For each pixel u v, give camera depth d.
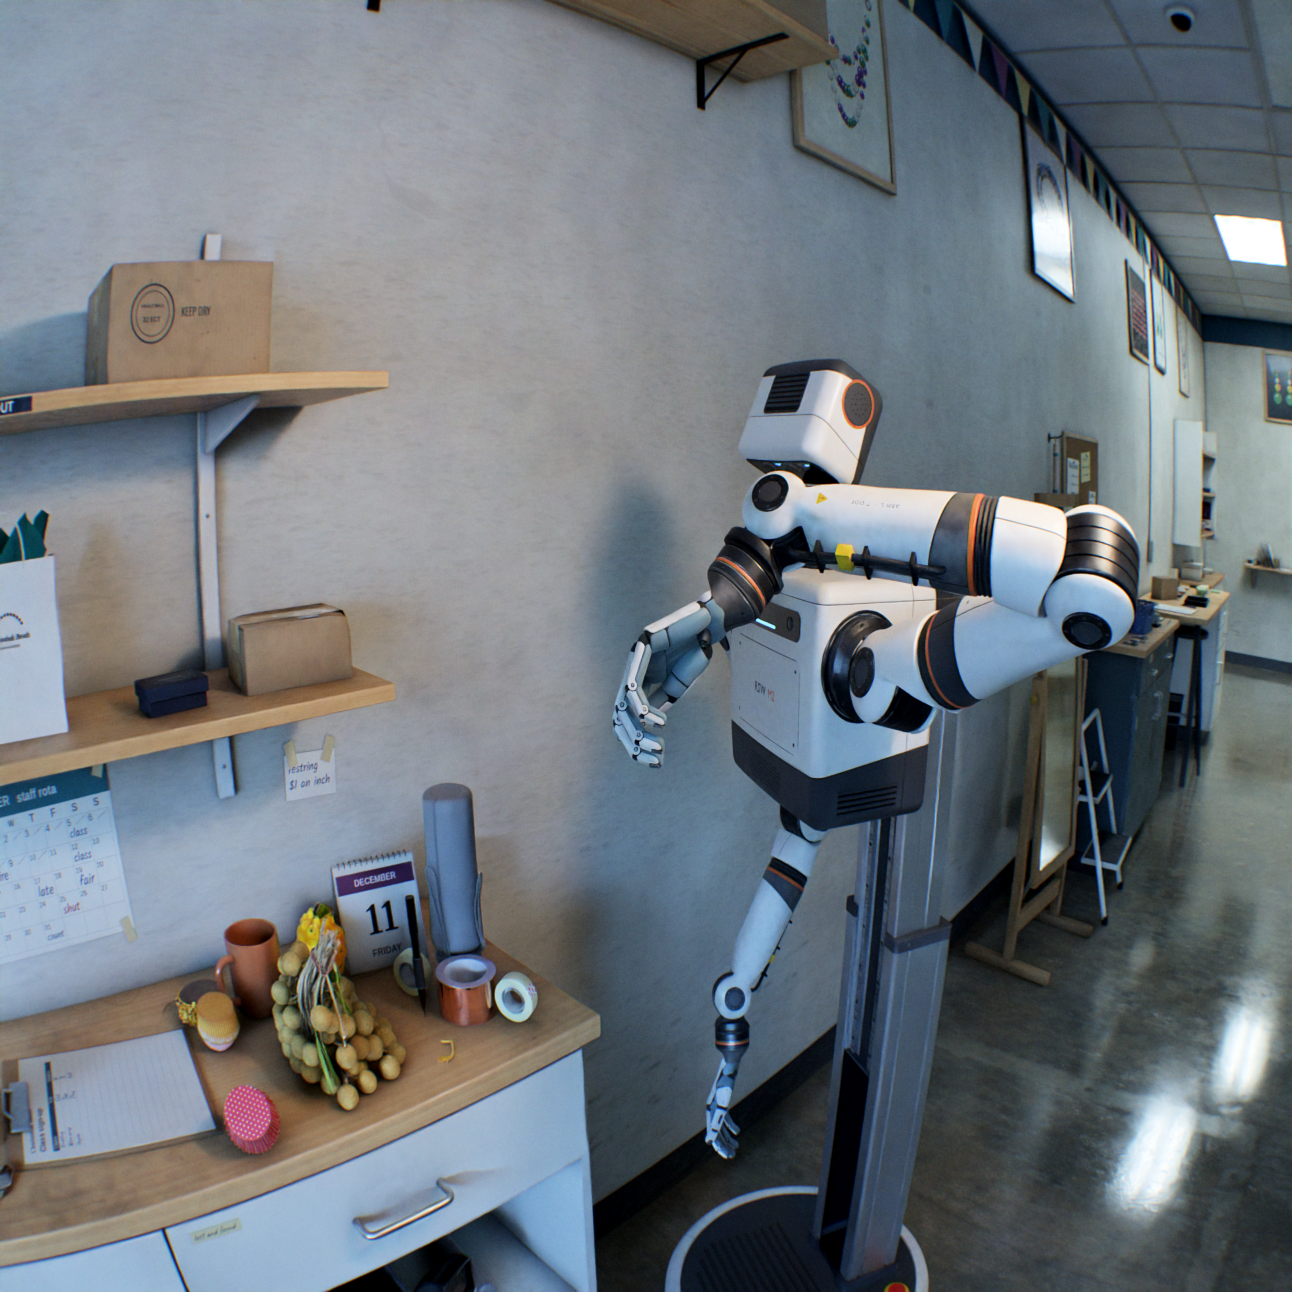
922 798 1.140
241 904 1.191
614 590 1.689
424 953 1.249
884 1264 1.380
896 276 2.347
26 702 0.777
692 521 1.826
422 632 1.394
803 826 1.496
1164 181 3.984
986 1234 1.736
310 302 1.179
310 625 1.039
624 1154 1.888
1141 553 5.000
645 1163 1.948
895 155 2.310
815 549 0.784
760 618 1.201
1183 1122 1.916
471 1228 1.360
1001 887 3.478
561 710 1.624
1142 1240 1.552
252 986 1.037
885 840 1.295
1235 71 2.381
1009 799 3.409
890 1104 1.295
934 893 1.267
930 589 1.096
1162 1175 1.745
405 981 1.155
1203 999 2.469
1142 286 4.785
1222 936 2.833
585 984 1.739
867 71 2.150
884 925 1.288
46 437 0.904
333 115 1.148
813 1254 1.465
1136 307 4.629
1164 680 3.831
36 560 0.773
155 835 1.080
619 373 1.639
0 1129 0.676
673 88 1.652
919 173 2.421
